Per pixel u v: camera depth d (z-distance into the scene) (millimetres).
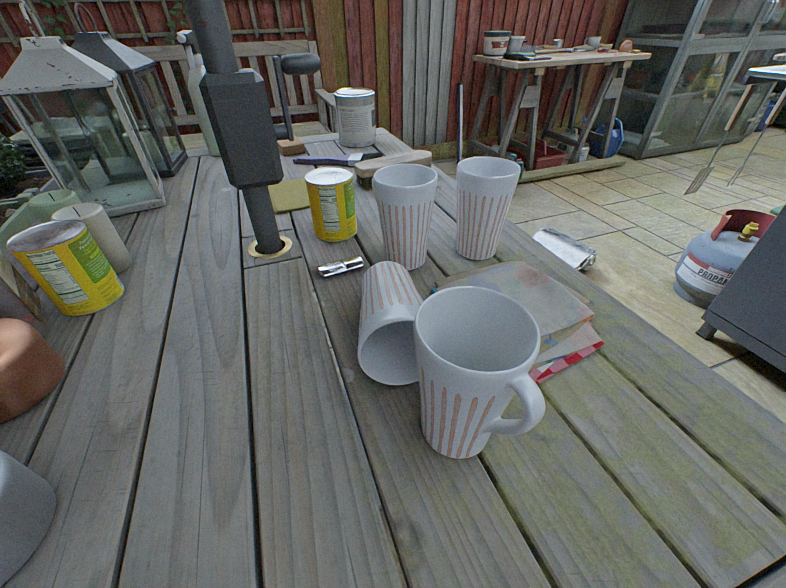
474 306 282
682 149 3098
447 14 2441
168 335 427
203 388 366
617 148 2938
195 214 685
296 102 2341
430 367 230
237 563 249
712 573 240
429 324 276
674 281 1690
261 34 2168
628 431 320
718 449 305
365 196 738
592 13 2779
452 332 297
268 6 2099
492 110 2973
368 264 539
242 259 592
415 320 245
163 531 265
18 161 1527
